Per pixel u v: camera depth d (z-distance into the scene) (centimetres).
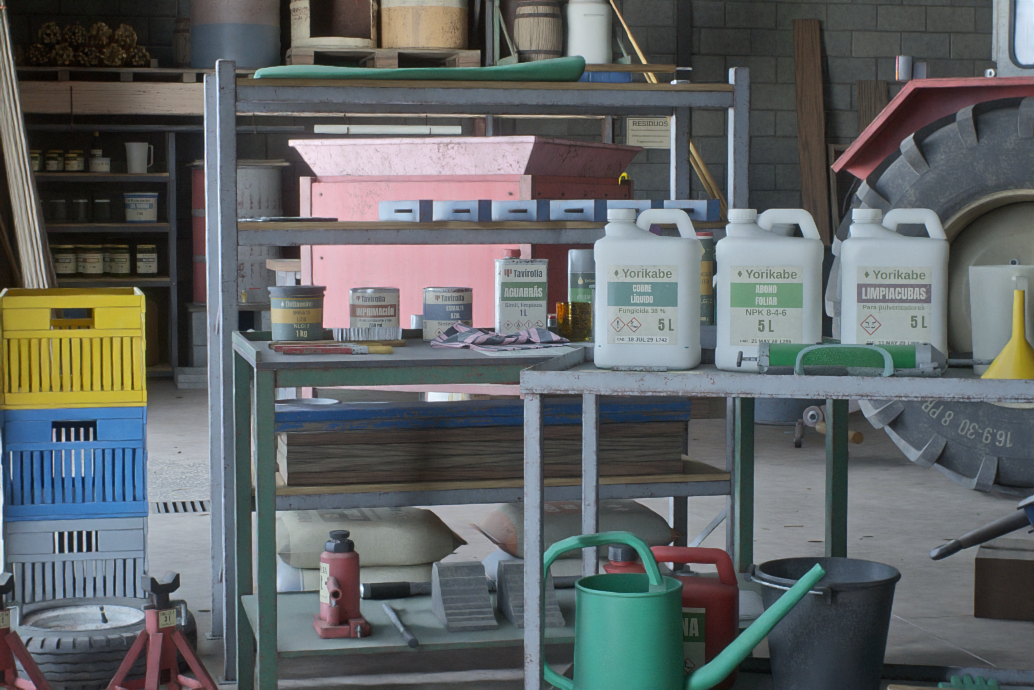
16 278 1043.2
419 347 401.2
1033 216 709.2
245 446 420.0
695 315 344.0
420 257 801.7
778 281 336.9
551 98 440.2
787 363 325.8
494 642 378.0
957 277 718.9
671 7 1408.2
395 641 377.2
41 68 1159.0
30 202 928.1
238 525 420.9
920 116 745.1
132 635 427.2
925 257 331.1
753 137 1429.6
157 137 1334.7
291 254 1360.6
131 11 1324.8
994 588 499.2
